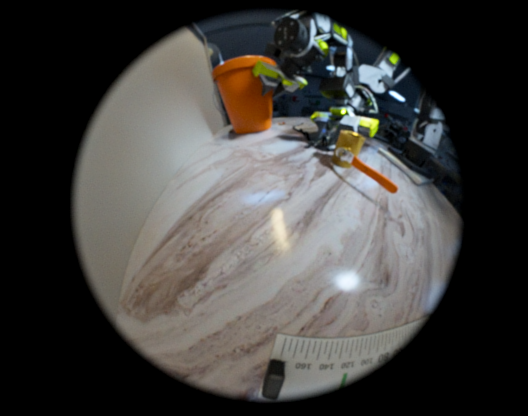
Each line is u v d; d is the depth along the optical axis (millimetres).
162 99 133
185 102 226
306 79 2606
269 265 86
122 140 74
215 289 73
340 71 104
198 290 71
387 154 204
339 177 155
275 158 207
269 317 58
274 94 236
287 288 72
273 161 199
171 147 209
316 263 82
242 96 246
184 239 107
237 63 148
